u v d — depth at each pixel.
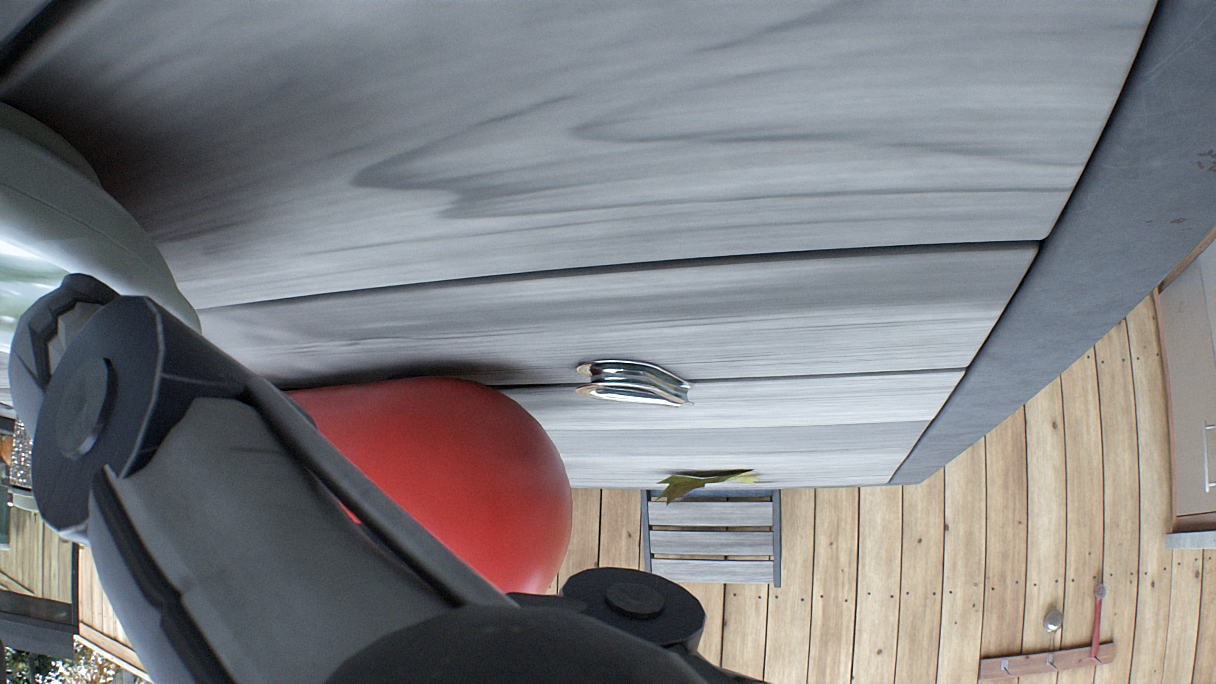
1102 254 0.101
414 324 0.164
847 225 0.101
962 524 1.956
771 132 0.079
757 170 0.088
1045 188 0.083
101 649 2.979
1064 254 0.103
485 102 0.075
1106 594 1.679
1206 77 0.052
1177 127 0.062
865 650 1.951
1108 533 1.771
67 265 0.058
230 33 0.060
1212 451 1.406
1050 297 0.124
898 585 1.975
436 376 0.200
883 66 0.064
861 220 0.099
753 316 0.148
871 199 0.093
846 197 0.093
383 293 0.145
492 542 0.168
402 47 0.065
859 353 0.173
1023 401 0.228
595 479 0.604
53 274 0.102
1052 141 0.072
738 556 2.162
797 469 0.474
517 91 0.073
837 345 0.167
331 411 0.190
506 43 0.065
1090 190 0.082
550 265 0.123
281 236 0.112
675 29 0.062
